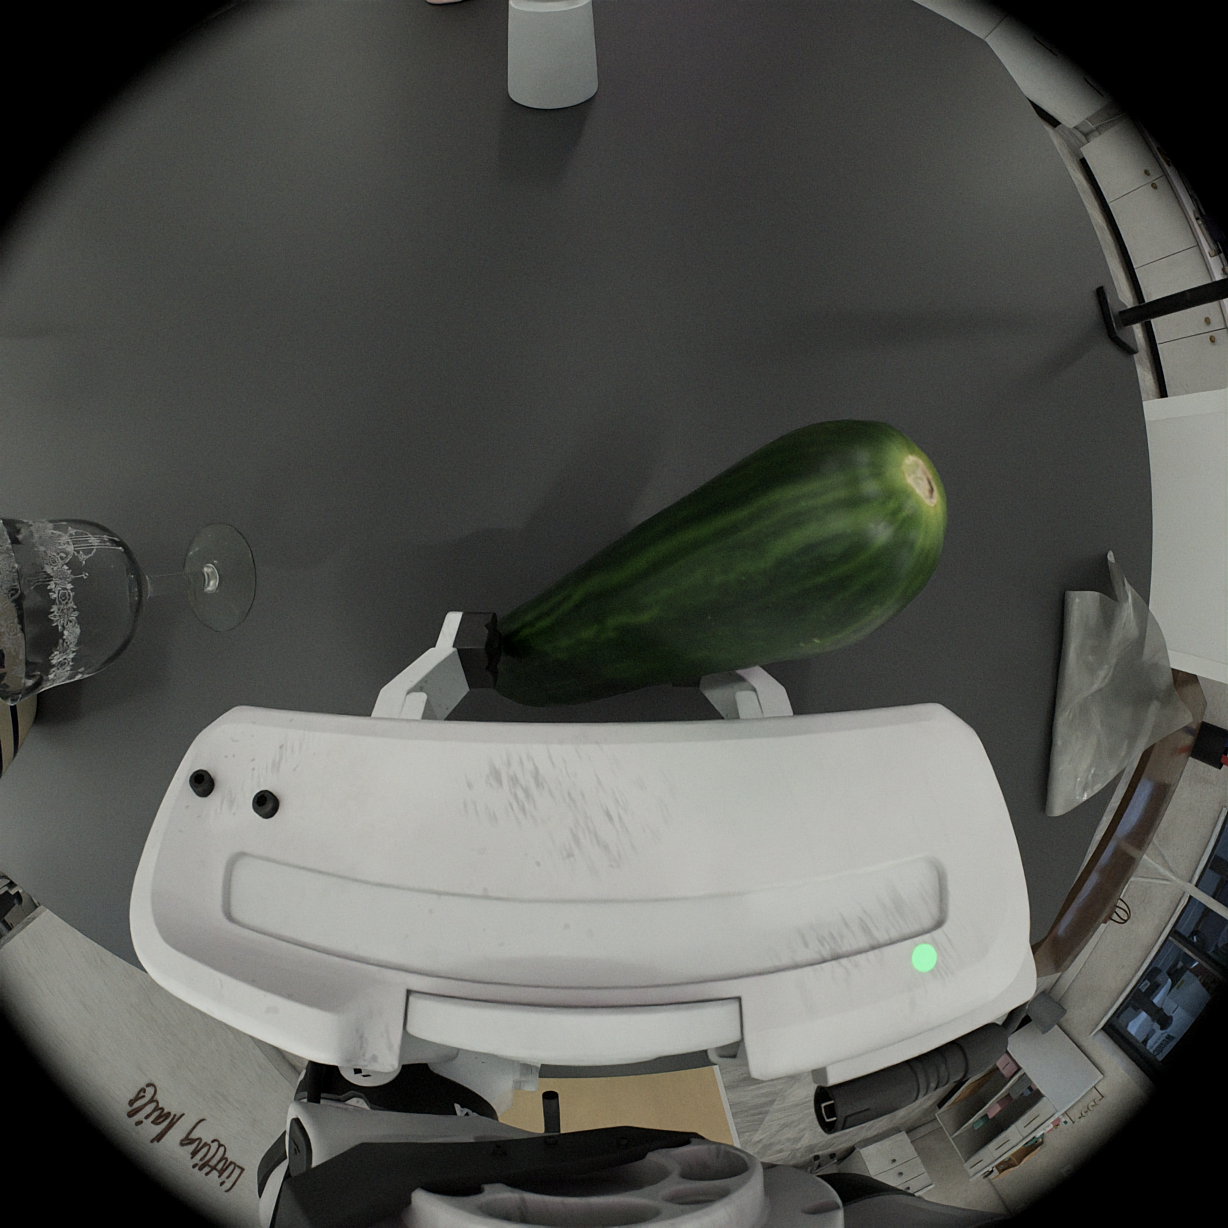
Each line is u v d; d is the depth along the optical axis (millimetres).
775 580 61
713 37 168
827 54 171
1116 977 1115
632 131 189
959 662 252
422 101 172
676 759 89
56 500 191
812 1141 1635
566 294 207
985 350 222
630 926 67
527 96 170
